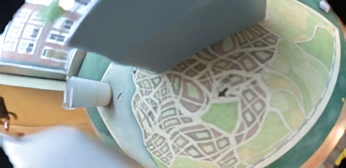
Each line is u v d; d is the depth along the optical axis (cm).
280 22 7.9
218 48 12.3
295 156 5.8
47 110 29.7
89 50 7.1
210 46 12.9
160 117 15.4
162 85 15.8
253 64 10.2
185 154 12.9
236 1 5.7
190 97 13.6
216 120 11.7
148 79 17.2
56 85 32.8
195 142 12.5
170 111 14.7
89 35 5.7
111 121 21.8
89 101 17.6
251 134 9.6
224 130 11.1
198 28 8.9
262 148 8.5
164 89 15.5
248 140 9.6
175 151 13.7
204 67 13.1
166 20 7.0
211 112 12.1
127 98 19.3
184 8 6.2
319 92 5.6
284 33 7.9
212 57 12.7
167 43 9.8
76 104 15.5
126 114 19.1
